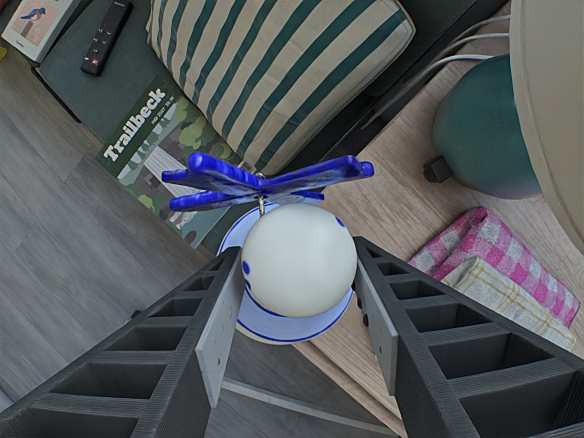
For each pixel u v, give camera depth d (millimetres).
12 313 1130
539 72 105
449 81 310
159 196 623
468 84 238
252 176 73
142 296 1111
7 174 1079
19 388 1163
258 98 442
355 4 326
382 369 59
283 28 366
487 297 285
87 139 1064
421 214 323
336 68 371
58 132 1063
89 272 1107
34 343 1140
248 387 931
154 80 596
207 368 53
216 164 60
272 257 72
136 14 587
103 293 1113
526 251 297
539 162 117
